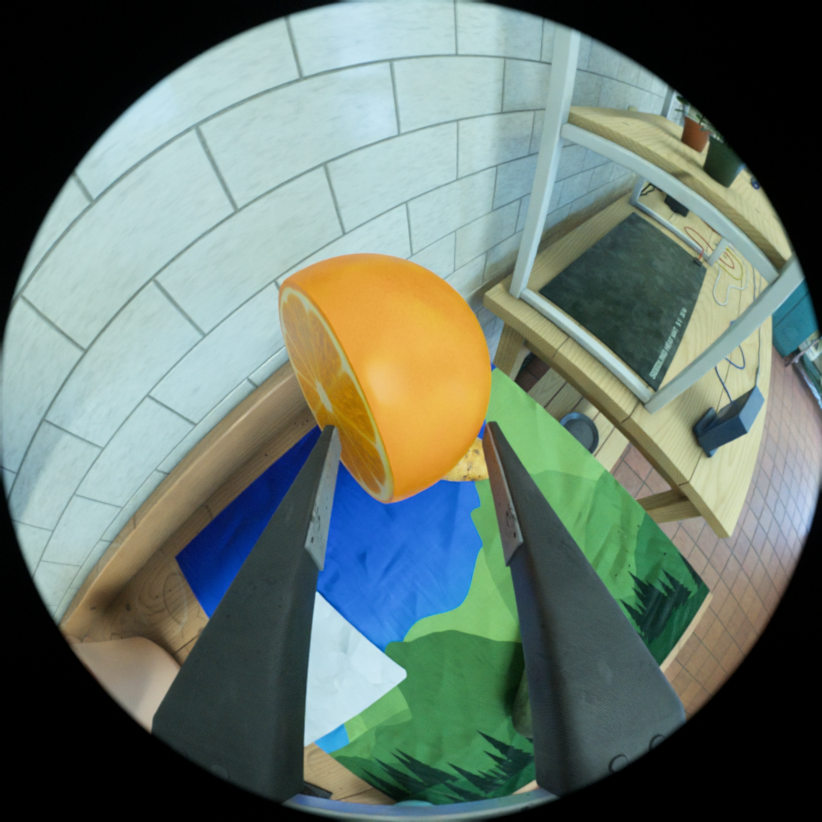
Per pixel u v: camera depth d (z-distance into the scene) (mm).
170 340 195
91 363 143
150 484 264
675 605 236
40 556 142
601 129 168
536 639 58
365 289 81
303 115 138
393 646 261
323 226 230
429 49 130
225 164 132
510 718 213
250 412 299
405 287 85
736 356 377
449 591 281
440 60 144
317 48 95
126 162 80
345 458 138
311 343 100
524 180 356
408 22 99
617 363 367
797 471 940
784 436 1056
